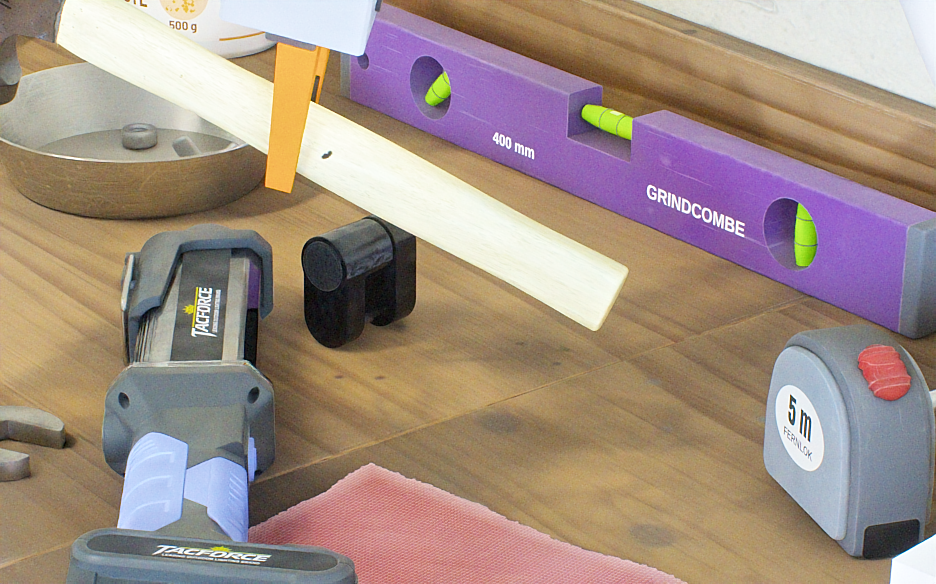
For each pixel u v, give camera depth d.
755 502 1.017
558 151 1.309
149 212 1.264
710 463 1.047
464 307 1.181
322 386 1.104
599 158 1.287
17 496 1.010
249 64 1.484
